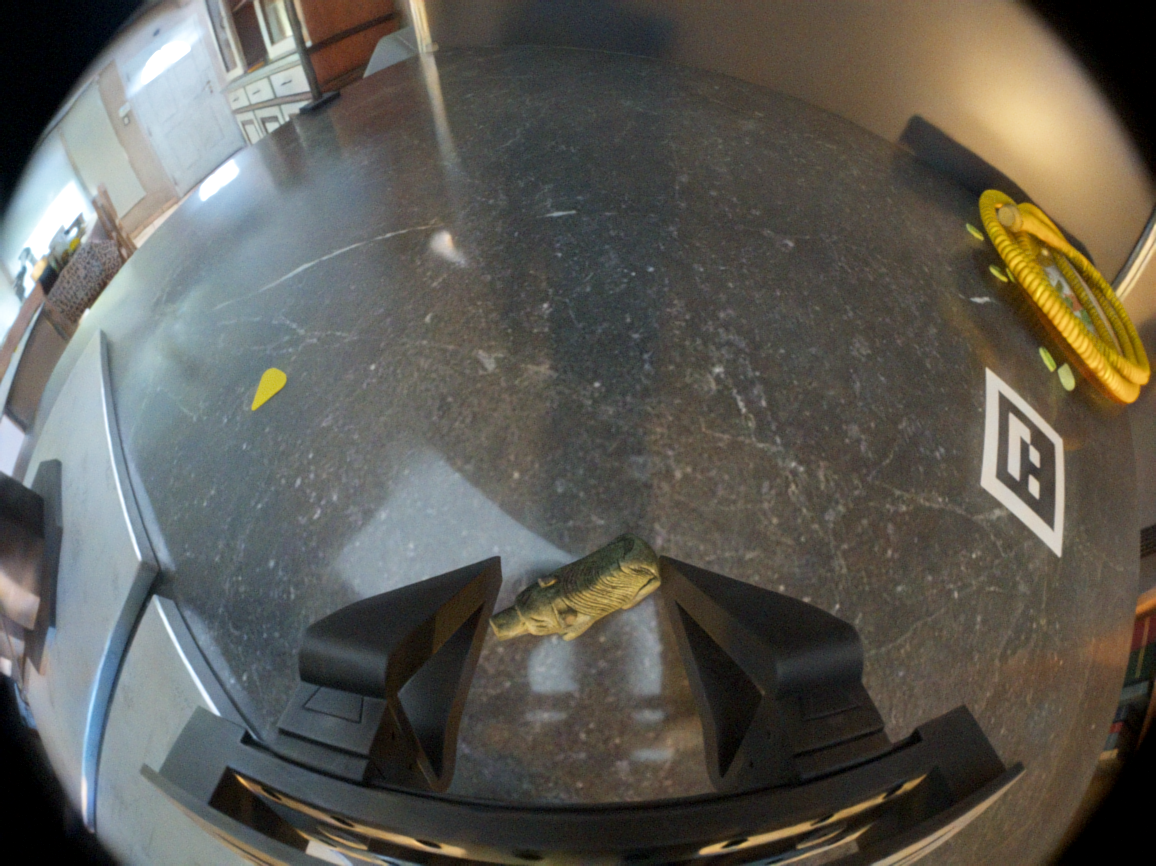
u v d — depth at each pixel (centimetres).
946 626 13.3
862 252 23.2
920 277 22.4
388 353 20.1
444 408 18.5
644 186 25.8
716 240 23.1
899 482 16.3
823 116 35.5
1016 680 11.2
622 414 18.1
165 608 13.0
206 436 18.5
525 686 13.6
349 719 5.7
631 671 13.8
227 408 19.2
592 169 27.0
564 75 39.1
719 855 5.2
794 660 6.4
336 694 6.1
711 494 16.5
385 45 70.3
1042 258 22.7
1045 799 6.4
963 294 22.0
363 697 6.2
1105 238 16.6
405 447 17.7
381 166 29.9
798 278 21.7
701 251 22.6
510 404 18.5
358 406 18.8
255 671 13.3
